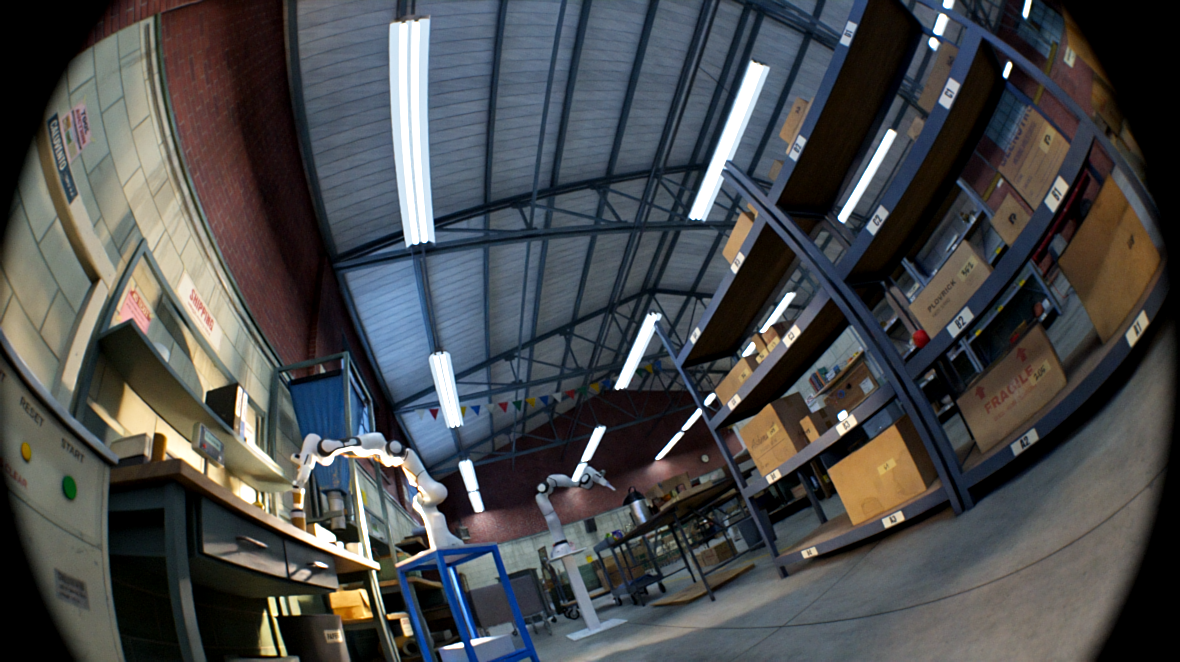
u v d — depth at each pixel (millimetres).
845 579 1113
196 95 1044
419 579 2634
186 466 493
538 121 5354
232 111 1590
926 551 790
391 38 1983
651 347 14708
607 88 5497
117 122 392
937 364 1219
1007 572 329
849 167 1449
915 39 777
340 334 5129
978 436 814
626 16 4403
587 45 4594
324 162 3728
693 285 12071
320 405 2450
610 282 10524
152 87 543
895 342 3861
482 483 13690
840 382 4847
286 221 3100
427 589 3369
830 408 1763
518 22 3751
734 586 2287
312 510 2480
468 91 4269
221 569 563
